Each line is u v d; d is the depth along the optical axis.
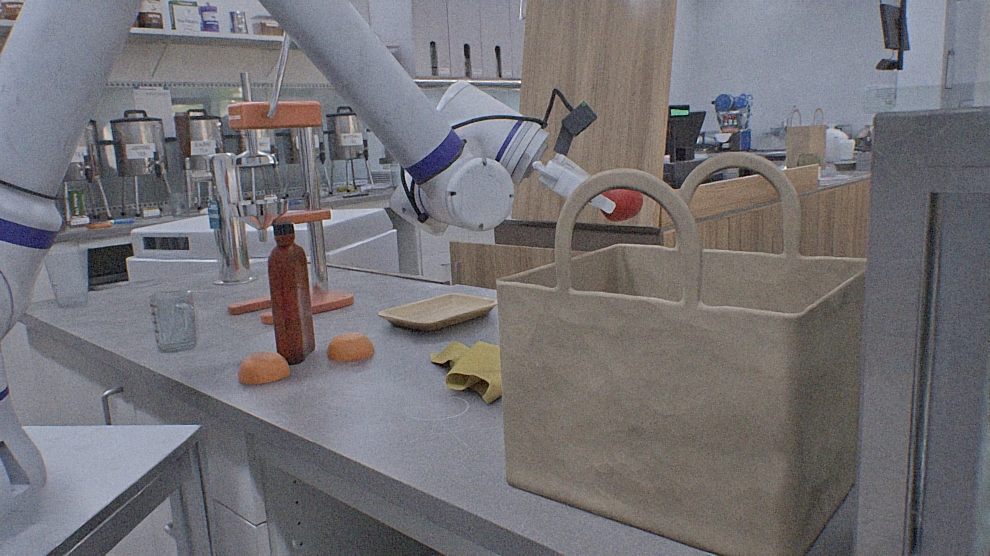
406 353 1.155
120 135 3.685
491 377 0.928
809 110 7.920
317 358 1.153
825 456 0.589
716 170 0.753
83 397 1.483
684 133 3.107
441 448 0.800
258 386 1.036
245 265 1.817
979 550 0.916
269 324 1.385
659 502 0.601
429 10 5.090
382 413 0.910
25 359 3.097
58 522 0.750
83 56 0.915
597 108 2.442
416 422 0.876
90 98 0.945
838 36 7.595
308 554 1.075
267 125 1.395
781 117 8.137
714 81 8.597
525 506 0.667
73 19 0.898
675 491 0.590
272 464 0.966
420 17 5.039
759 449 0.538
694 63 8.646
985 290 0.384
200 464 0.987
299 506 1.055
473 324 1.307
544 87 2.597
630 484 0.616
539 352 0.654
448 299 1.449
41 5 0.892
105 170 4.111
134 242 2.501
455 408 0.913
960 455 0.406
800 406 0.522
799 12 7.818
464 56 5.483
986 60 5.114
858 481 0.433
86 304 1.658
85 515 0.762
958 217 0.387
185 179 1.722
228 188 1.765
